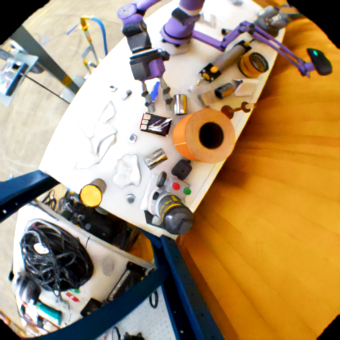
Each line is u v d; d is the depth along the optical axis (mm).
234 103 662
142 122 592
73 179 608
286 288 299
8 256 1435
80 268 542
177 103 585
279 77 737
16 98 1180
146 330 482
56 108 1329
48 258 476
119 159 597
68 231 562
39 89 1239
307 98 480
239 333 299
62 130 567
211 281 541
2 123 1187
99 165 618
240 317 350
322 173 349
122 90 582
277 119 682
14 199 418
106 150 602
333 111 348
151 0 207
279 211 473
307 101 477
